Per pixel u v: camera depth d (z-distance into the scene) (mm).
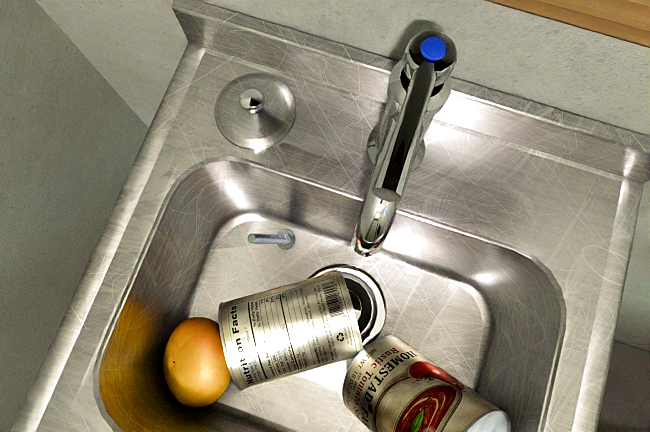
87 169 651
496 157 395
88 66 585
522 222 382
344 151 396
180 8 373
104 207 725
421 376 383
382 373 396
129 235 379
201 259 489
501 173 392
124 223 381
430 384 375
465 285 491
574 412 349
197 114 404
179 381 413
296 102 406
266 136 392
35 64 502
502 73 341
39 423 347
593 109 346
